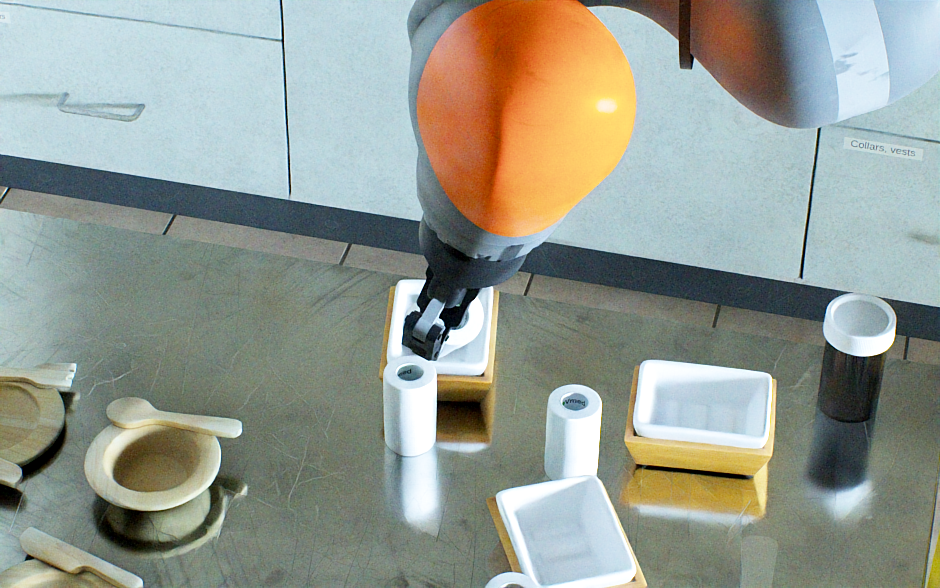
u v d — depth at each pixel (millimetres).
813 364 1961
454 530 1798
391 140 3313
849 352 1847
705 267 3343
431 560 1772
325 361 1956
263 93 3316
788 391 1933
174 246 2079
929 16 1296
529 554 1733
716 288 3414
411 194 3368
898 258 3218
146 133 3420
